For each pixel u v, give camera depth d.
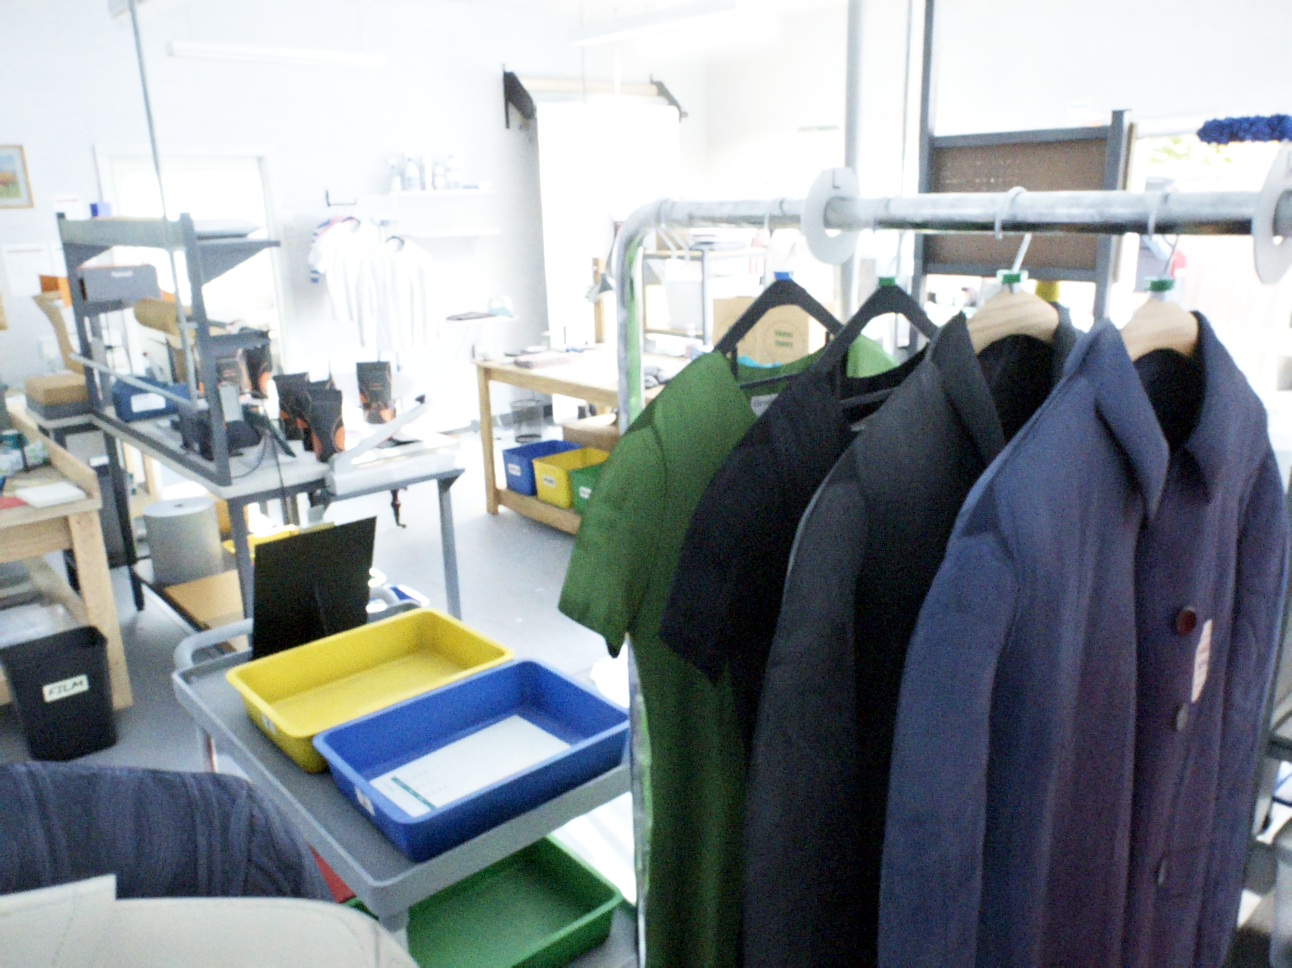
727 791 1.056
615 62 7.994
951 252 3.177
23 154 5.505
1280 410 4.080
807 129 7.952
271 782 1.502
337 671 1.849
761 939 0.748
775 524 0.832
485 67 7.256
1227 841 1.021
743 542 0.817
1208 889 1.021
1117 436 0.669
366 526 1.895
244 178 9.199
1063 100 6.409
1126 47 6.064
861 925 0.842
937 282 7.341
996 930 0.706
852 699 0.742
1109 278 2.770
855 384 0.924
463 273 7.464
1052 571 0.640
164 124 5.955
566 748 1.611
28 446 3.935
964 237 3.133
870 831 0.822
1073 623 0.682
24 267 5.629
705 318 5.528
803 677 0.707
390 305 6.124
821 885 0.767
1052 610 0.649
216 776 0.556
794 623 0.693
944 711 0.623
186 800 0.533
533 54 7.494
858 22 4.408
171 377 9.008
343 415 3.377
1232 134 2.563
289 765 1.592
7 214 5.530
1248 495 0.923
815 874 0.760
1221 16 5.657
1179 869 0.951
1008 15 6.564
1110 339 0.679
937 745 0.626
